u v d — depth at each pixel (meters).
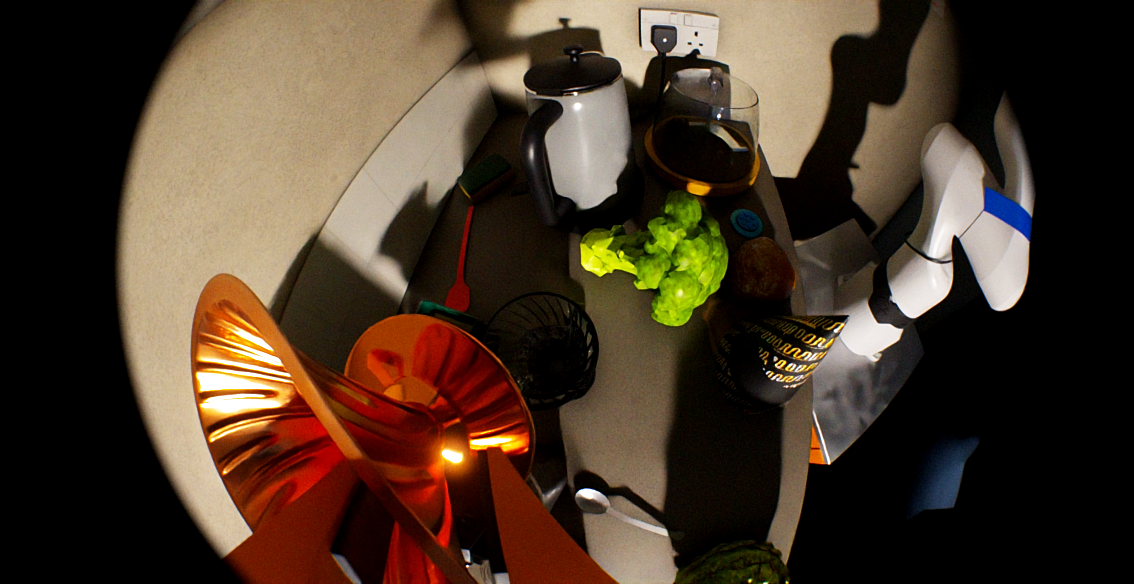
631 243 0.324
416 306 0.405
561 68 0.278
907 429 0.621
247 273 0.155
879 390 0.280
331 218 0.268
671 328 0.342
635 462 0.267
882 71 0.270
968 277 0.217
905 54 0.190
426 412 0.094
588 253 0.353
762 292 0.304
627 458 0.271
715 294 0.355
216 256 0.113
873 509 0.470
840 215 0.688
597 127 0.301
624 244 0.328
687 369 0.313
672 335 0.337
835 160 0.536
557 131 0.305
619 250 0.318
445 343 0.104
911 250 0.201
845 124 0.438
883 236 0.645
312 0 0.126
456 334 0.104
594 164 0.339
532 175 0.281
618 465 0.268
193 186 0.072
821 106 0.434
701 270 0.258
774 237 0.384
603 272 0.375
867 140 0.437
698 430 0.274
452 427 0.096
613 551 0.211
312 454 0.056
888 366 0.294
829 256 0.430
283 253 0.204
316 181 0.240
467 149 0.558
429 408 0.095
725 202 0.429
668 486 0.246
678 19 0.370
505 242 0.443
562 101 0.273
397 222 0.393
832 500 0.626
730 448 0.255
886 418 0.724
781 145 0.569
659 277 0.263
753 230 0.387
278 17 0.095
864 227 0.686
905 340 0.302
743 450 0.250
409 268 0.430
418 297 0.413
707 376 0.305
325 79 0.207
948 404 0.503
